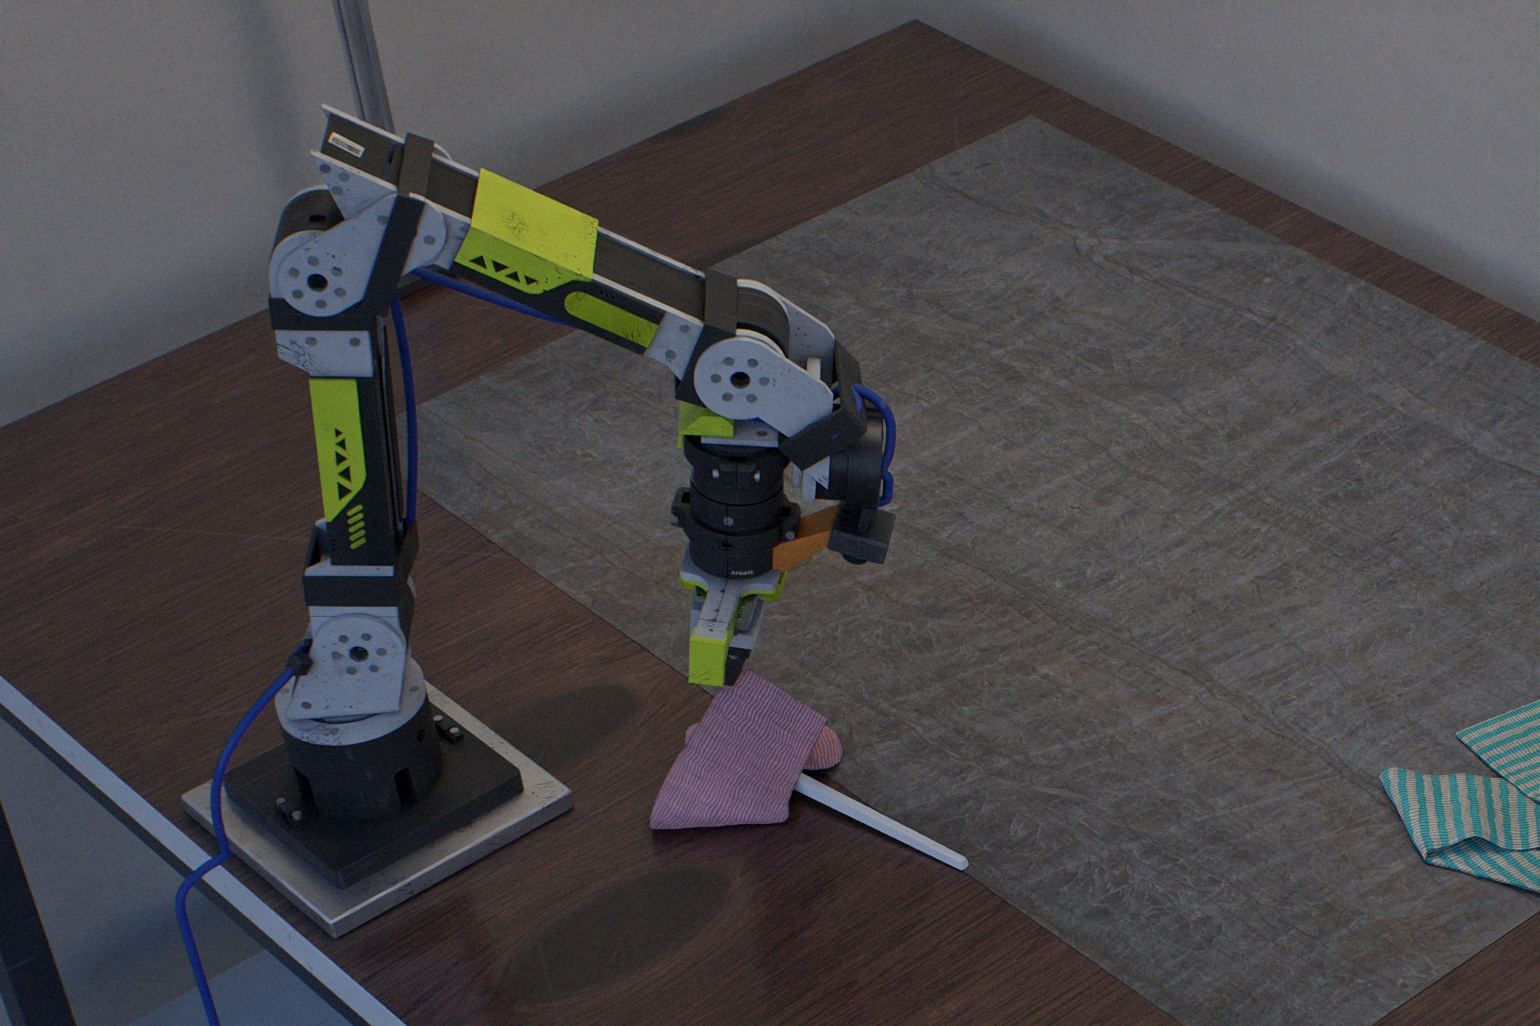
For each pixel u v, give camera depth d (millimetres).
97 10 2766
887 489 2188
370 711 2254
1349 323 2743
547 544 2571
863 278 2832
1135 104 3097
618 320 2084
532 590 2529
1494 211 2792
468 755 2337
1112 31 3073
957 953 2207
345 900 2253
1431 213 2853
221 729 2423
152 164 2860
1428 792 2284
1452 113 2776
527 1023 2179
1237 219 2872
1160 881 2249
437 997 2201
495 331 2801
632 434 2676
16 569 2583
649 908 2256
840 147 2999
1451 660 2409
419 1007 2195
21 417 2888
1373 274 2797
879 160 2978
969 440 2646
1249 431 2635
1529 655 2408
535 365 2758
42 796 3074
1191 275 2809
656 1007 2184
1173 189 2914
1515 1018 2136
